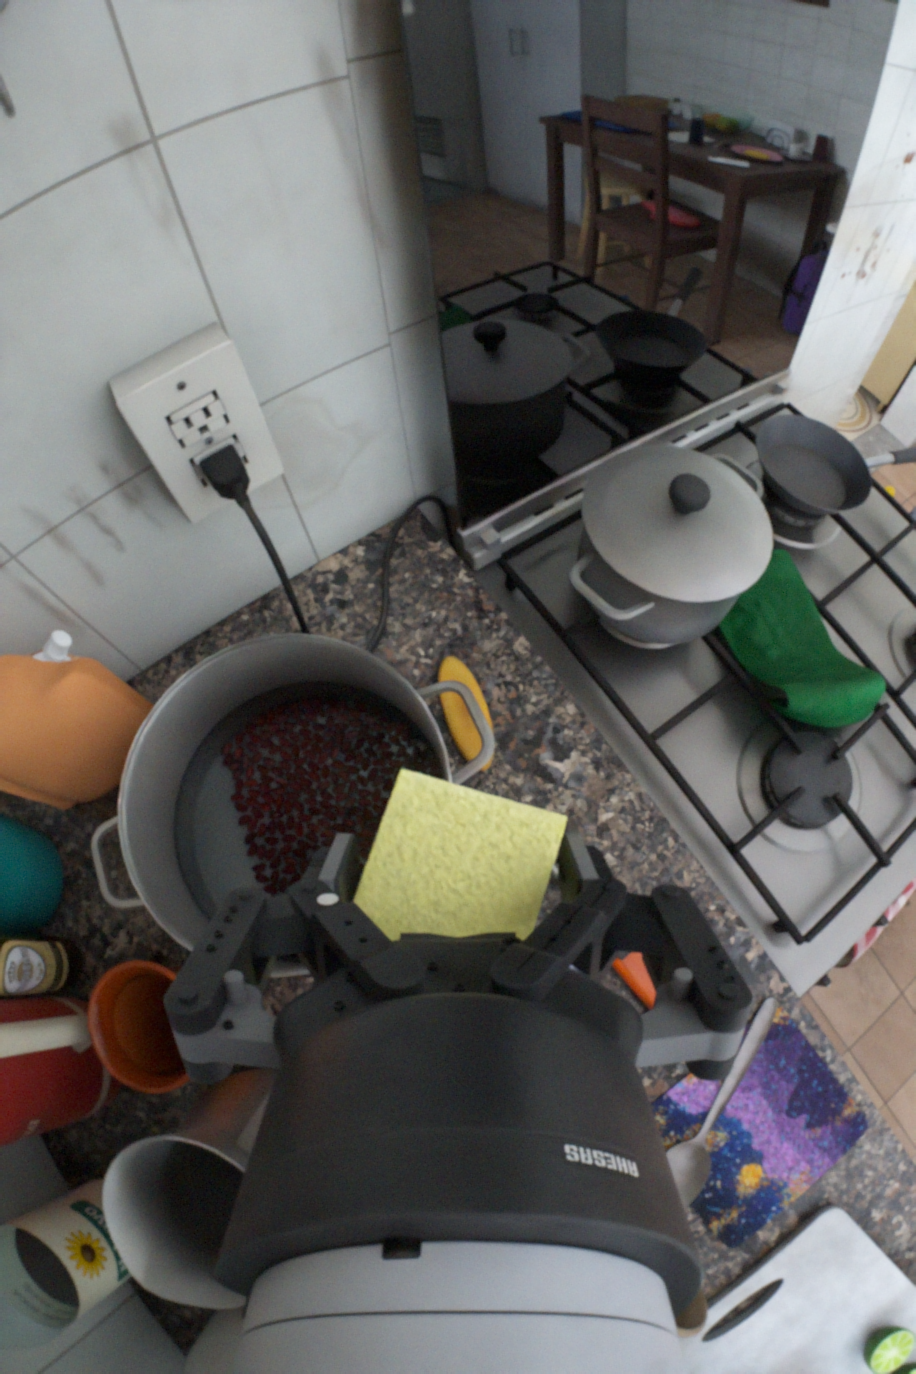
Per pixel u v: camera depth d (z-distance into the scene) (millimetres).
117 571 425
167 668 536
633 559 459
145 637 502
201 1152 335
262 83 207
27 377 266
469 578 559
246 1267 57
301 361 378
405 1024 88
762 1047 388
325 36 198
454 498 615
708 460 501
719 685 531
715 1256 320
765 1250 317
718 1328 289
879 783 515
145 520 406
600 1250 56
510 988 121
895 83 357
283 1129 74
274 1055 120
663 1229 57
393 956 132
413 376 448
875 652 569
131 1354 244
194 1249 231
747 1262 314
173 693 392
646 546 460
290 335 356
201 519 401
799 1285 290
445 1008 91
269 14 174
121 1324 264
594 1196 58
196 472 363
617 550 464
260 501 464
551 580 613
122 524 395
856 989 1160
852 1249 298
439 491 591
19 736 369
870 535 629
